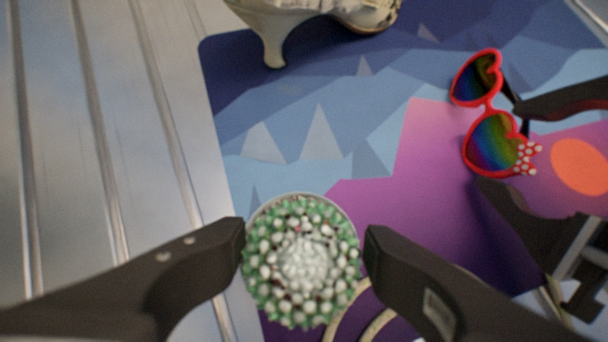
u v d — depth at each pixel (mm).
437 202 218
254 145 225
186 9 279
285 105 242
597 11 321
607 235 142
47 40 252
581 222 143
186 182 223
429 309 77
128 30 263
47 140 216
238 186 211
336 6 215
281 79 252
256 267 101
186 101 238
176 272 78
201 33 284
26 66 240
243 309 181
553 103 172
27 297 176
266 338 175
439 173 227
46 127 220
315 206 114
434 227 210
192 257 82
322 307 88
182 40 263
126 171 211
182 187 213
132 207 201
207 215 203
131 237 193
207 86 244
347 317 183
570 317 187
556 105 170
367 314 184
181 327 175
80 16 281
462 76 248
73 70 242
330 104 246
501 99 261
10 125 219
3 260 183
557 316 195
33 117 223
